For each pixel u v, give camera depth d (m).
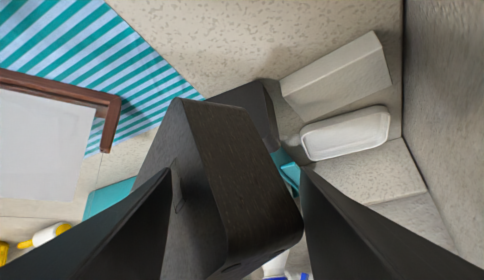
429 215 0.355
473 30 0.141
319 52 0.250
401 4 0.214
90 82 0.262
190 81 0.272
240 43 0.236
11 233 0.712
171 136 0.110
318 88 0.257
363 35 0.235
